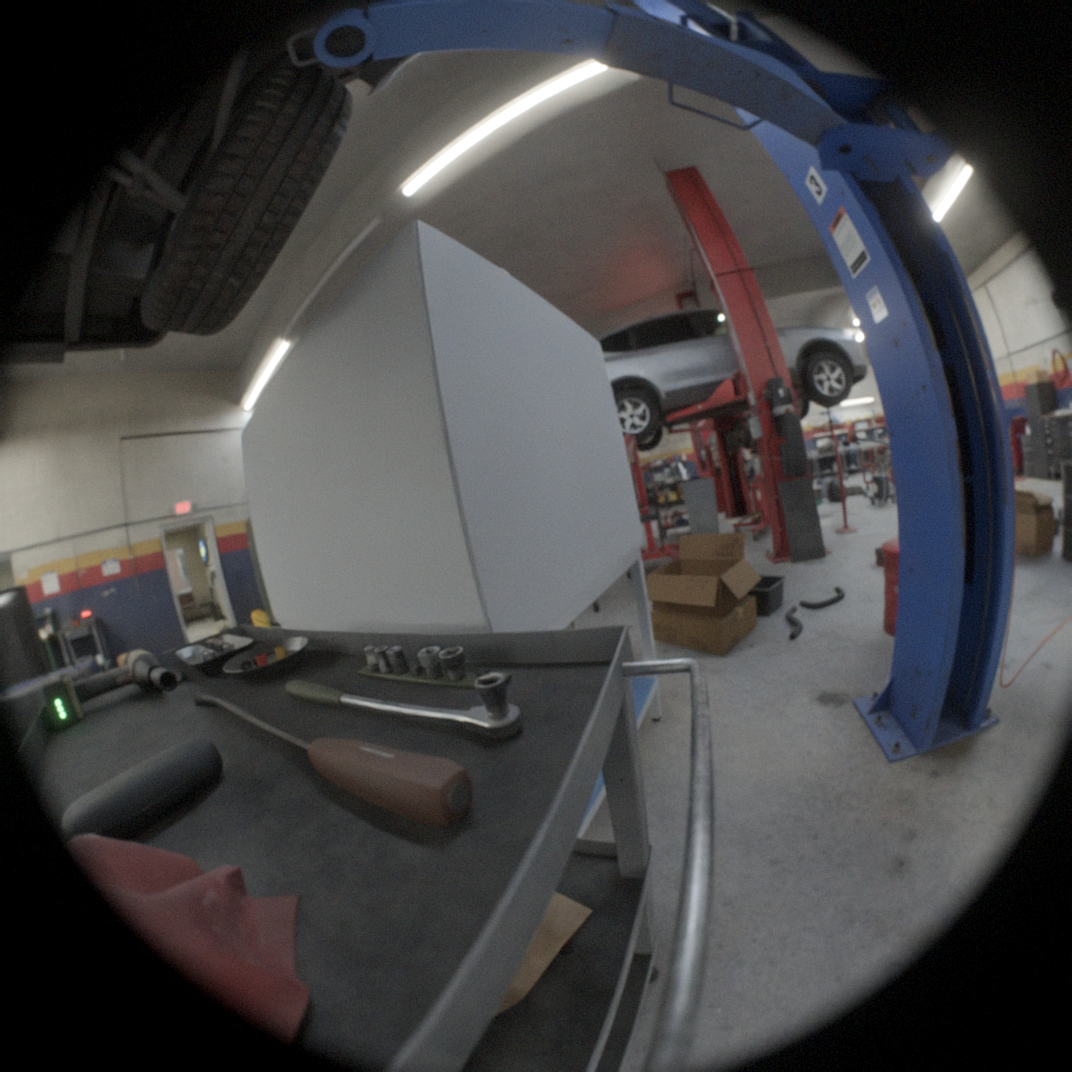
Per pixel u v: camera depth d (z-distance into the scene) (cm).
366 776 15.8
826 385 318.7
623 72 110.1
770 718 109.0
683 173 250.5
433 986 5.5
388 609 64.5
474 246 394.3
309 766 20.1
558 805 12.3
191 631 533.0
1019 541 103.0
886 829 42.3
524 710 26.1
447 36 18.5
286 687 32.5
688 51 21.3
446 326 50.7
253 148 23.3
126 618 287.0
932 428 52.4
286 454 81.4
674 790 91.8
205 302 41.3
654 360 394.2
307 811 15.2
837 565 234.1
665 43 20.4
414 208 233.8
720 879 54.3
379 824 14.7
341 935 7.2
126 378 288.3
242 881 7.8
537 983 18.0
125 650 275.1
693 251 455.7
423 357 48.6
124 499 301.9
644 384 426.0
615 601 308.6
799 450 245.6
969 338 41.9
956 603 51.0
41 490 169.3
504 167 259.1
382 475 58.0
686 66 25.1
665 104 172.7
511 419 63.6
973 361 43.5
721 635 167.0
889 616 121.6
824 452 785.9
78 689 21.2
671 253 463.2
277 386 81.1
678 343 383.1
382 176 210.3
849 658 121.3
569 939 23.7
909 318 47.6
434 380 48.3
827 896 35.5
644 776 102.5
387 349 52.7
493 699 22.3
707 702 19.0
